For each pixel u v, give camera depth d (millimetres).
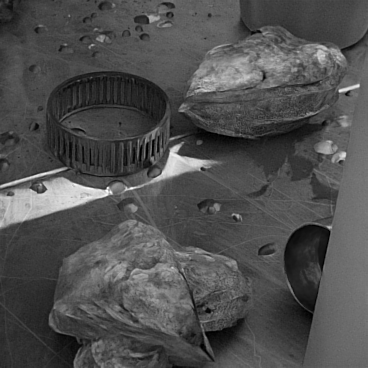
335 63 495
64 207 441
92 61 540
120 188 451
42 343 376
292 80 476
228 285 368
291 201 455
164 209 445
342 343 268
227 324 375
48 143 474
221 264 379
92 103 503
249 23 572
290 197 458
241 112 476
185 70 539
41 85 517
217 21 585
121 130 490
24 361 368
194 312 348
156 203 447
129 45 556
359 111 243
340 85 538
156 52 552
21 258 413
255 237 434
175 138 490
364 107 238
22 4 586
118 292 349
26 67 531
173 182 460
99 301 346
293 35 527
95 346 354
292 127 492
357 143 244
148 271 354
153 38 564
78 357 358
